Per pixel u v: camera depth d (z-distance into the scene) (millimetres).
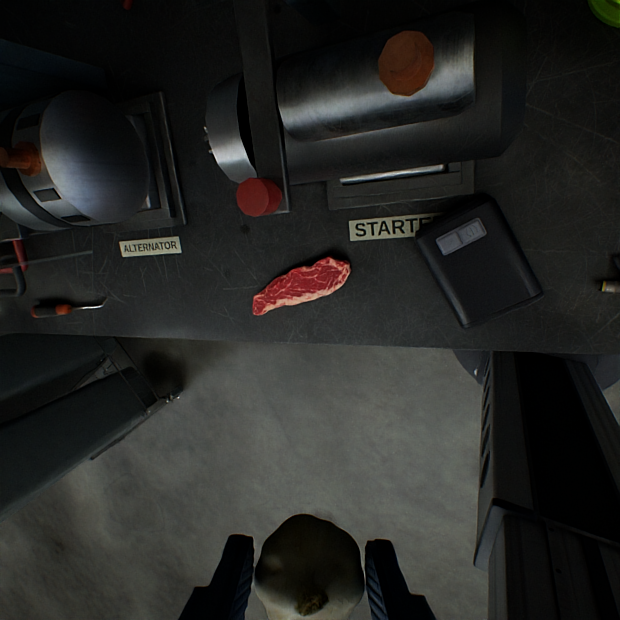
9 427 1228
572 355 991
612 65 337
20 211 445
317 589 166
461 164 382
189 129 505
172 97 503
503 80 260
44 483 1225
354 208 451
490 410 777
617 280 375
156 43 492
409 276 448
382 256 454
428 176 395
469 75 231
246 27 282
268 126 295
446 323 446
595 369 1078
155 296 601
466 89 236
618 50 333
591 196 366
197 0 446
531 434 682
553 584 433
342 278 469
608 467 617
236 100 336
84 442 1359
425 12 377
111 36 513
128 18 497
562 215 378
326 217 467
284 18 427
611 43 334
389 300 464
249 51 286
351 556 182
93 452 1412
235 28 450
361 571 185
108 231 592
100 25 515
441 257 405
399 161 323
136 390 1607
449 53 227
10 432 1220
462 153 305
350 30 406
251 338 554
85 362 1541
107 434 1434
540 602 413
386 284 460
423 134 294
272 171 303
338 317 494
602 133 351
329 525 189
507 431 685
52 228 485
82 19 523
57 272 672
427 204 421
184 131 509
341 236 466
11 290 514
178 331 602
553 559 457
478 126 280
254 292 532
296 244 490
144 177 481
